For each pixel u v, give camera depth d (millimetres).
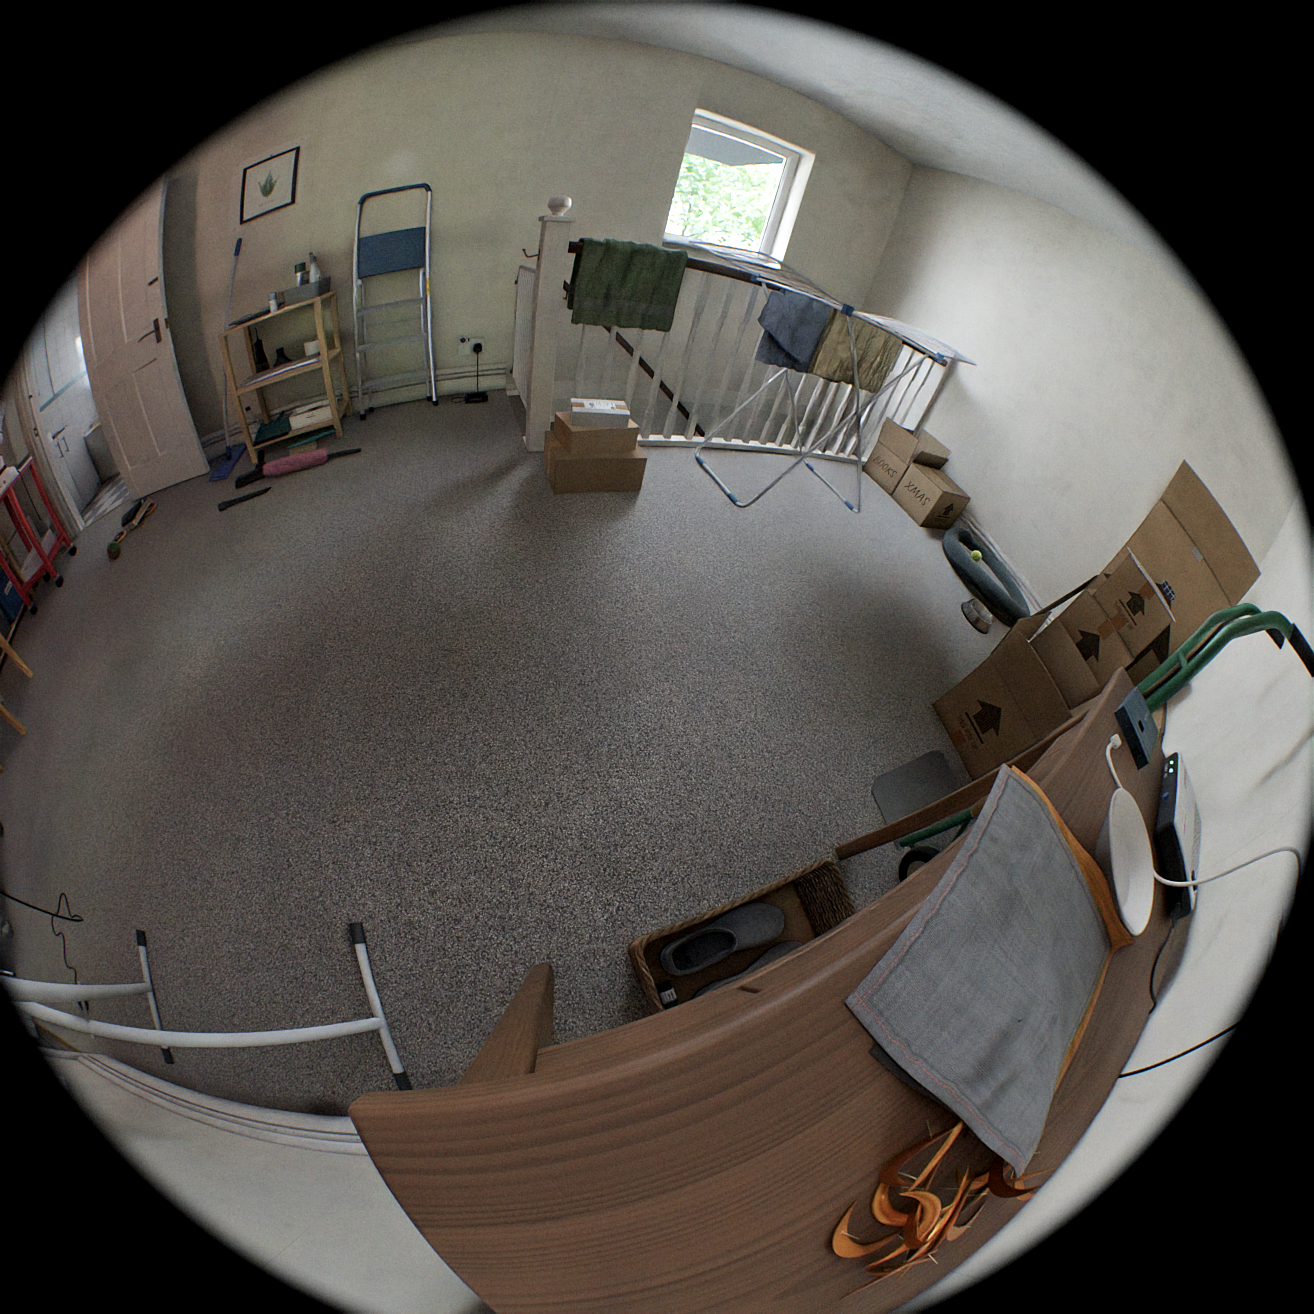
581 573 1264
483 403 1898
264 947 568
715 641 1201
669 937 759
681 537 1440
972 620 1533
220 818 682
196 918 534
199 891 572
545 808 876
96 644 768
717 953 731
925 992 108
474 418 1781
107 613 846
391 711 929
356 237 904
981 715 1034
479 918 728
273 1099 360
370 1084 474
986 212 652
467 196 964
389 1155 58
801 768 1023
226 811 696
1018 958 111
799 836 924
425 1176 56
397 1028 565
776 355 1334
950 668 1347
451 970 659
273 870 666
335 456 1500
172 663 842
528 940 722
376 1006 564
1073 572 1372
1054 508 1375
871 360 1147
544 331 1186
